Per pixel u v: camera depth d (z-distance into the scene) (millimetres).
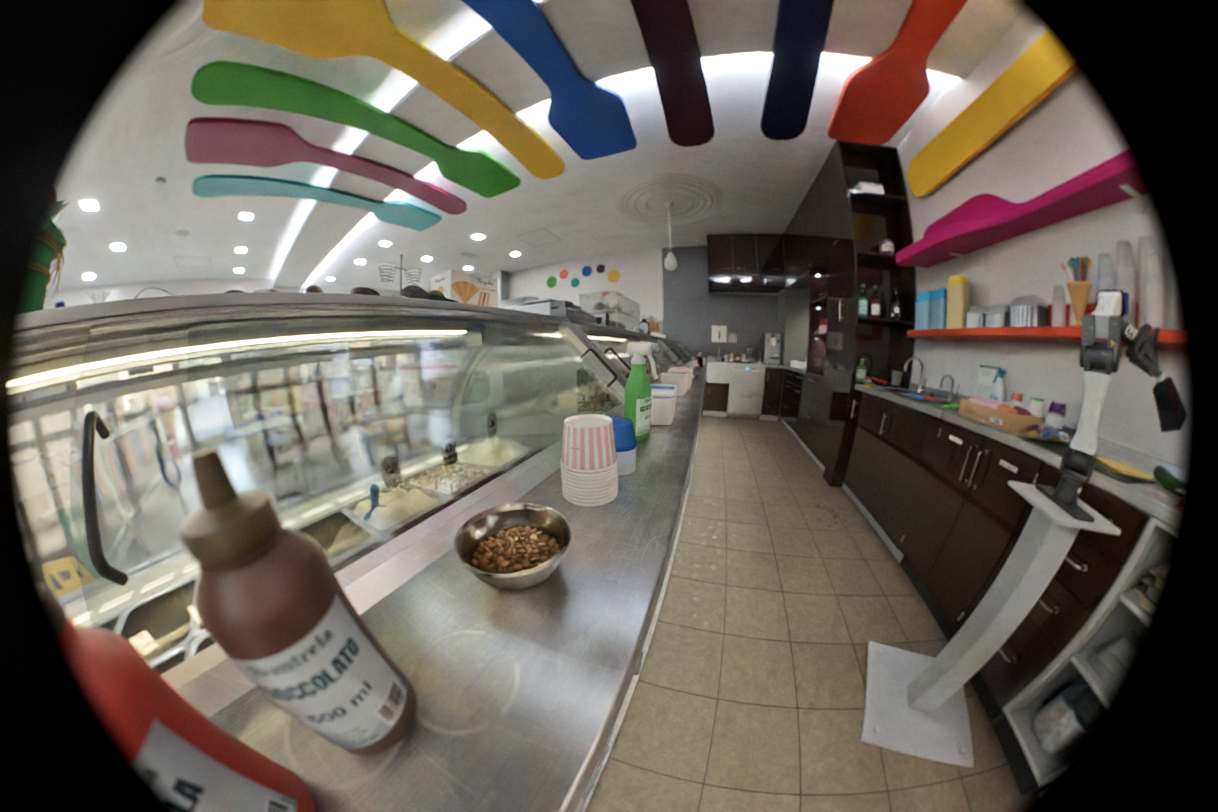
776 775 320
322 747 51
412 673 125
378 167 1522
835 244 1777
